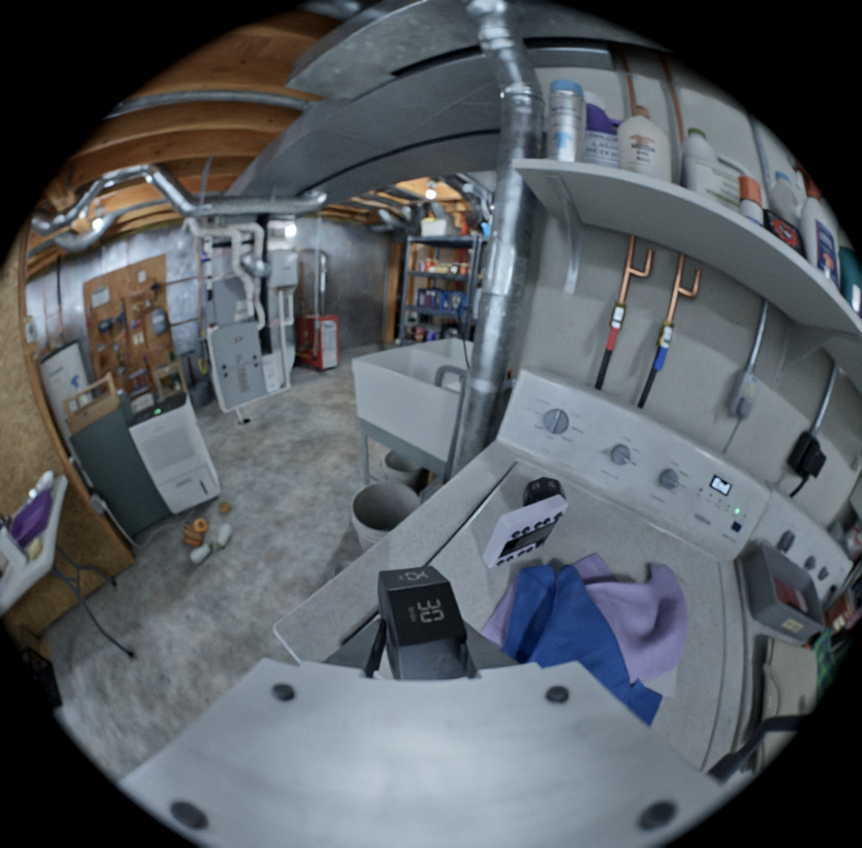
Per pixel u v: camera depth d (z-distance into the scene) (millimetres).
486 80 253
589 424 480
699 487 356
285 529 1349
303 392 2856
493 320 564
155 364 1977
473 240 2098
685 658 177
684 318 379
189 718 358
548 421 505
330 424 2327
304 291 3320
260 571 1098
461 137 699
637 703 148
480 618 273
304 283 3249
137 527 953
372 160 988
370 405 1282
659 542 368
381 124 579
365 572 312
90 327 1004
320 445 2050
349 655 79
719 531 326
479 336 606
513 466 561
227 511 1334
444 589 113
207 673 583
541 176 247
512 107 236
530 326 633
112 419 712
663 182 132
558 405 510
